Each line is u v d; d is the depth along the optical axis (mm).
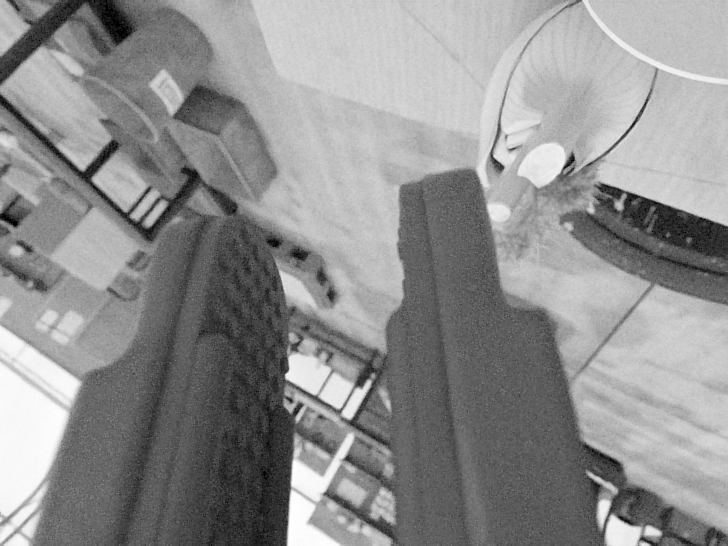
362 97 420
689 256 912
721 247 891
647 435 3482
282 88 2208
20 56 1969
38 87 4045
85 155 5152
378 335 5100
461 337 50
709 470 3428
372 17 345
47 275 7581
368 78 398
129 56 2019
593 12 141
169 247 69
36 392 7245
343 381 6652
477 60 330
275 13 390
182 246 68
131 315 7077
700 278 901
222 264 68
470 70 340
